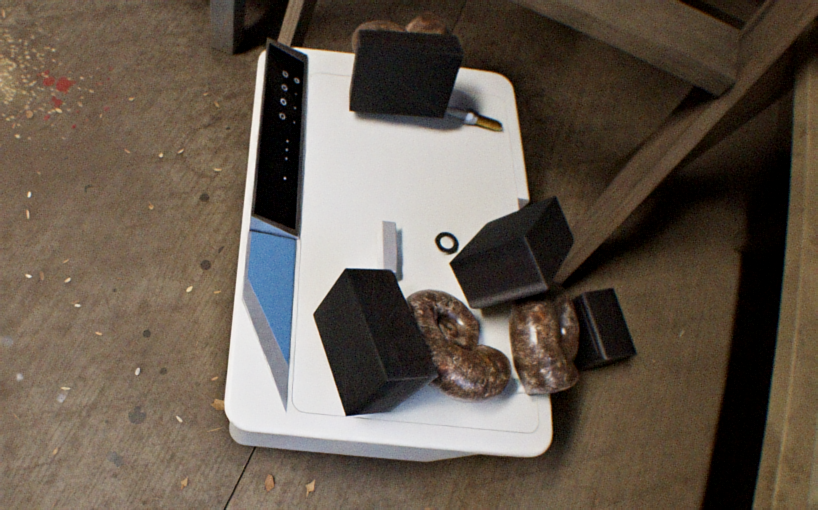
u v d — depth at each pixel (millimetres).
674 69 409
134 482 596
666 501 595
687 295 679
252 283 421
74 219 697
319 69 501
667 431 621
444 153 474
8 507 585
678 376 643
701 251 701
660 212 719
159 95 762
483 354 371
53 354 640
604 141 755
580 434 619
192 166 724
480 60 797
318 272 434
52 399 623
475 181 465
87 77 772
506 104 494
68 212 700
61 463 601
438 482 600
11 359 637
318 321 400
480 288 374
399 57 418
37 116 749
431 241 445
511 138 481
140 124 745
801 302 332
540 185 727
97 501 589
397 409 401
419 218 452
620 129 764
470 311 403
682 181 738
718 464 609
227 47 774
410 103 451
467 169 469
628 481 602
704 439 618
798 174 376
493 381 360
